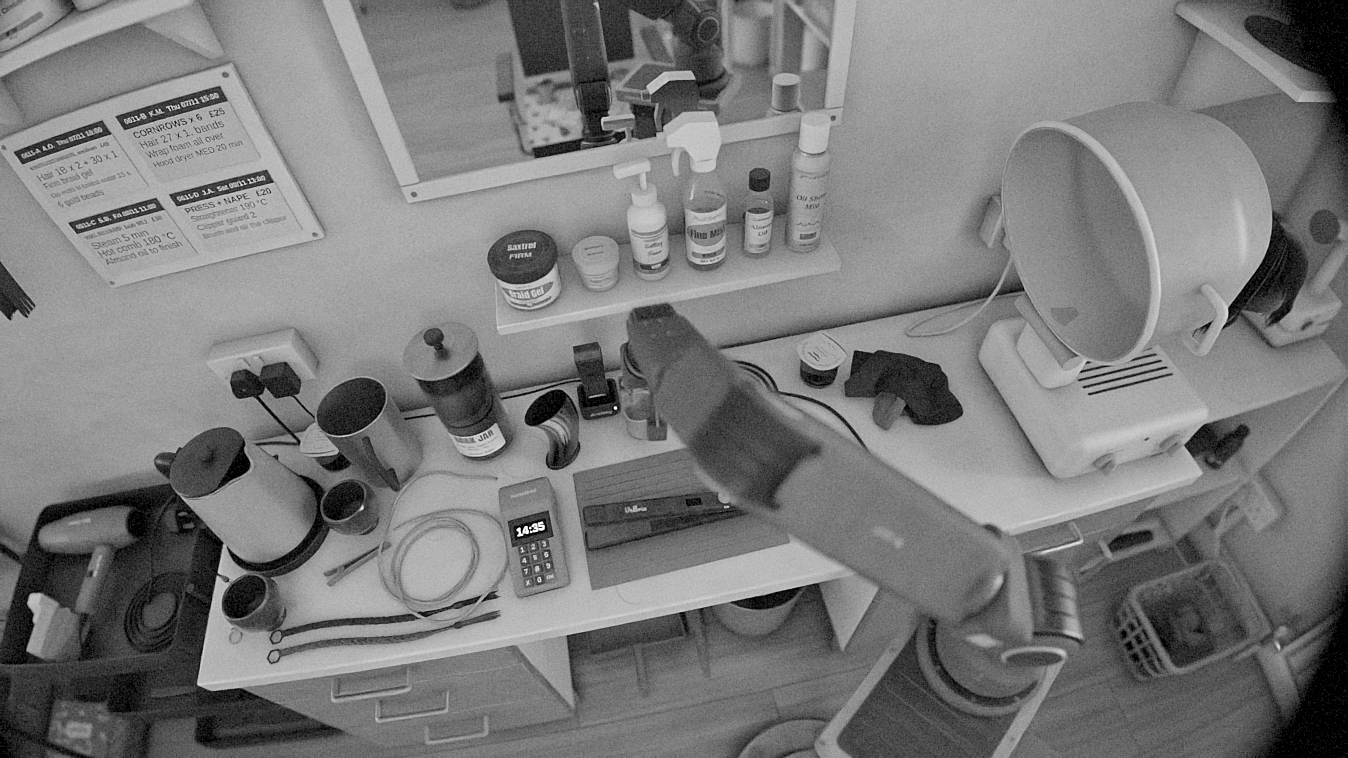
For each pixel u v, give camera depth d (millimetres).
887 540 449
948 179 996
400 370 1115
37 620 958
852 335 1186
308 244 888
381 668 982
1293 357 1045
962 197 1030
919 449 1021
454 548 991
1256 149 1043
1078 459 893
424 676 1044
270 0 642
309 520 996
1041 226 903
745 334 1200
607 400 1107
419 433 1140
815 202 865
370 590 959
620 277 938
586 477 1045
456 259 955
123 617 1044
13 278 762
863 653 1454
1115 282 874
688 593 912
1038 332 897
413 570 974
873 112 882
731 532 959
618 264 903
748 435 410
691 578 925
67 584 1099
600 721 1524
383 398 1046
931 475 990
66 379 986
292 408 1141
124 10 508
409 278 967
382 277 956
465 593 943
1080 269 895
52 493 1208
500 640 898
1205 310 660
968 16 790
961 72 852
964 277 1183
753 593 923
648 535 953
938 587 468
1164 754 1306
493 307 1041
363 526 974
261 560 961
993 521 930
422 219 892
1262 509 1342
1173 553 1611
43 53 512
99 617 1052
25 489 1183
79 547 1091
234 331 982
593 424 1116
